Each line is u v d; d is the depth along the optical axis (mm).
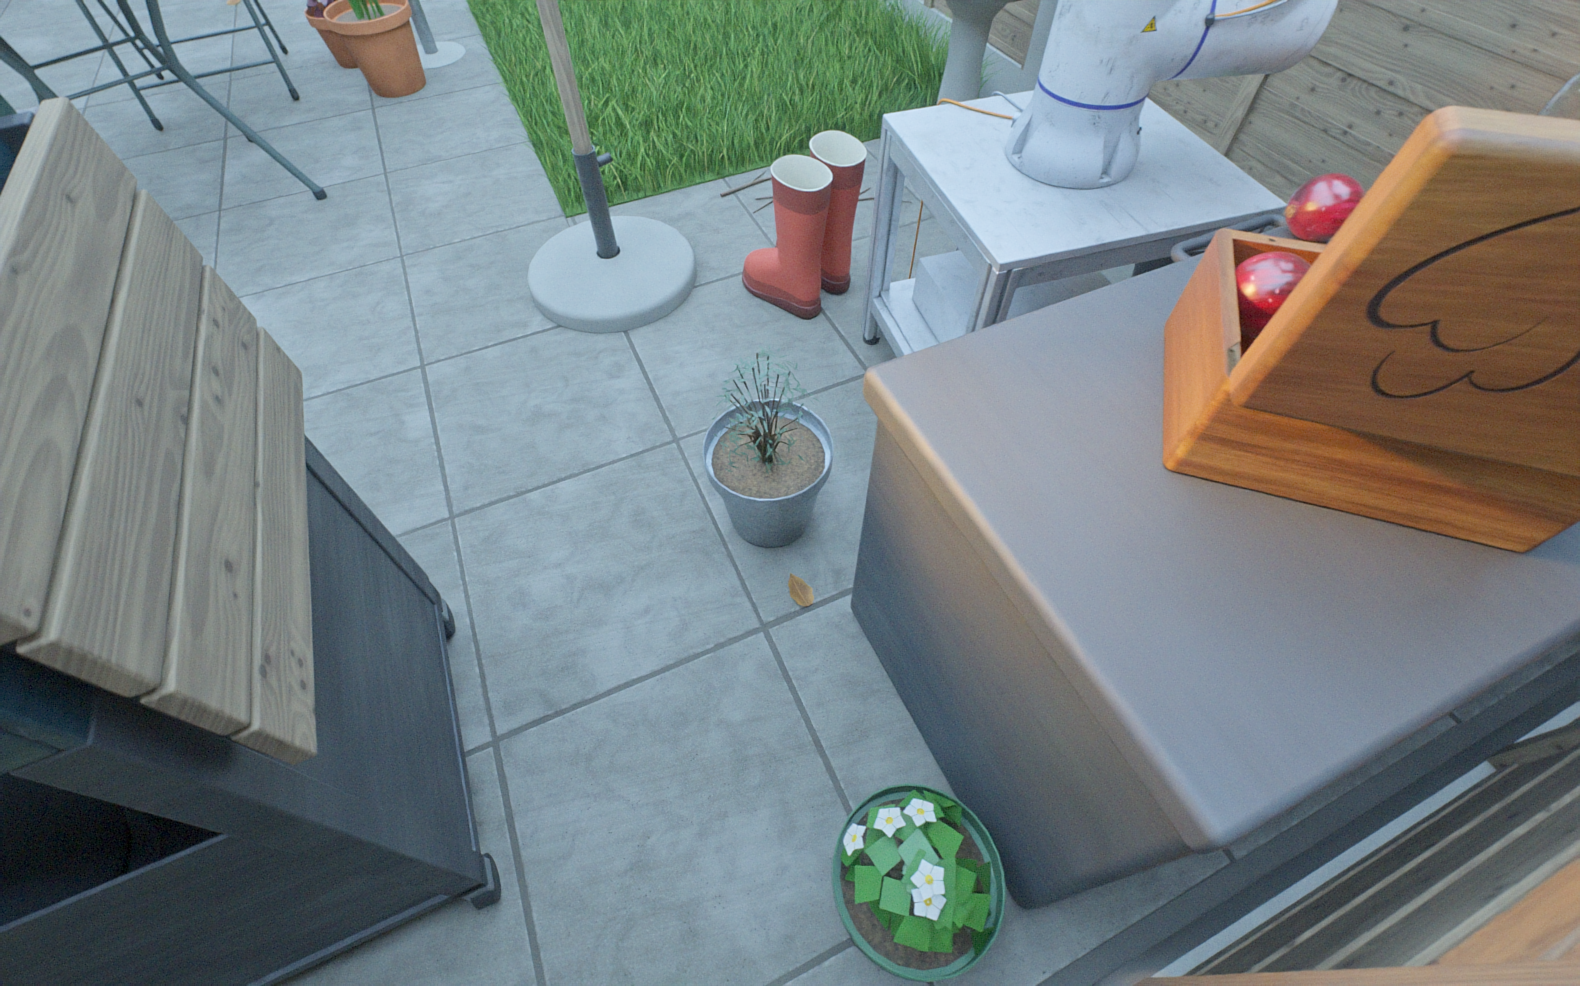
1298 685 526
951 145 1128
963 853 832
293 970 806
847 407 1466
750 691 1103
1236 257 680
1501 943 447
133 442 437
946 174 1076
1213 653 543
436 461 1398
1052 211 1010
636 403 1484
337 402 1502
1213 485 640
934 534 746
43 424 372
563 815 997
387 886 753
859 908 801
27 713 349
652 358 1568
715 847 969
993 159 1100
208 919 626
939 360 746
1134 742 514
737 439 1045
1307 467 593
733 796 1009
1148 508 626
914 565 830
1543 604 563
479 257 1809
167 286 546
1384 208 392
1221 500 630
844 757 1039
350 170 2084
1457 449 498
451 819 846
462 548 1273
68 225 456
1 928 498
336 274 1776
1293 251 658
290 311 1690
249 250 1845
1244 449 600
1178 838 525
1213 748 500
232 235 1889
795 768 1031
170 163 2129
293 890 657
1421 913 566
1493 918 488
